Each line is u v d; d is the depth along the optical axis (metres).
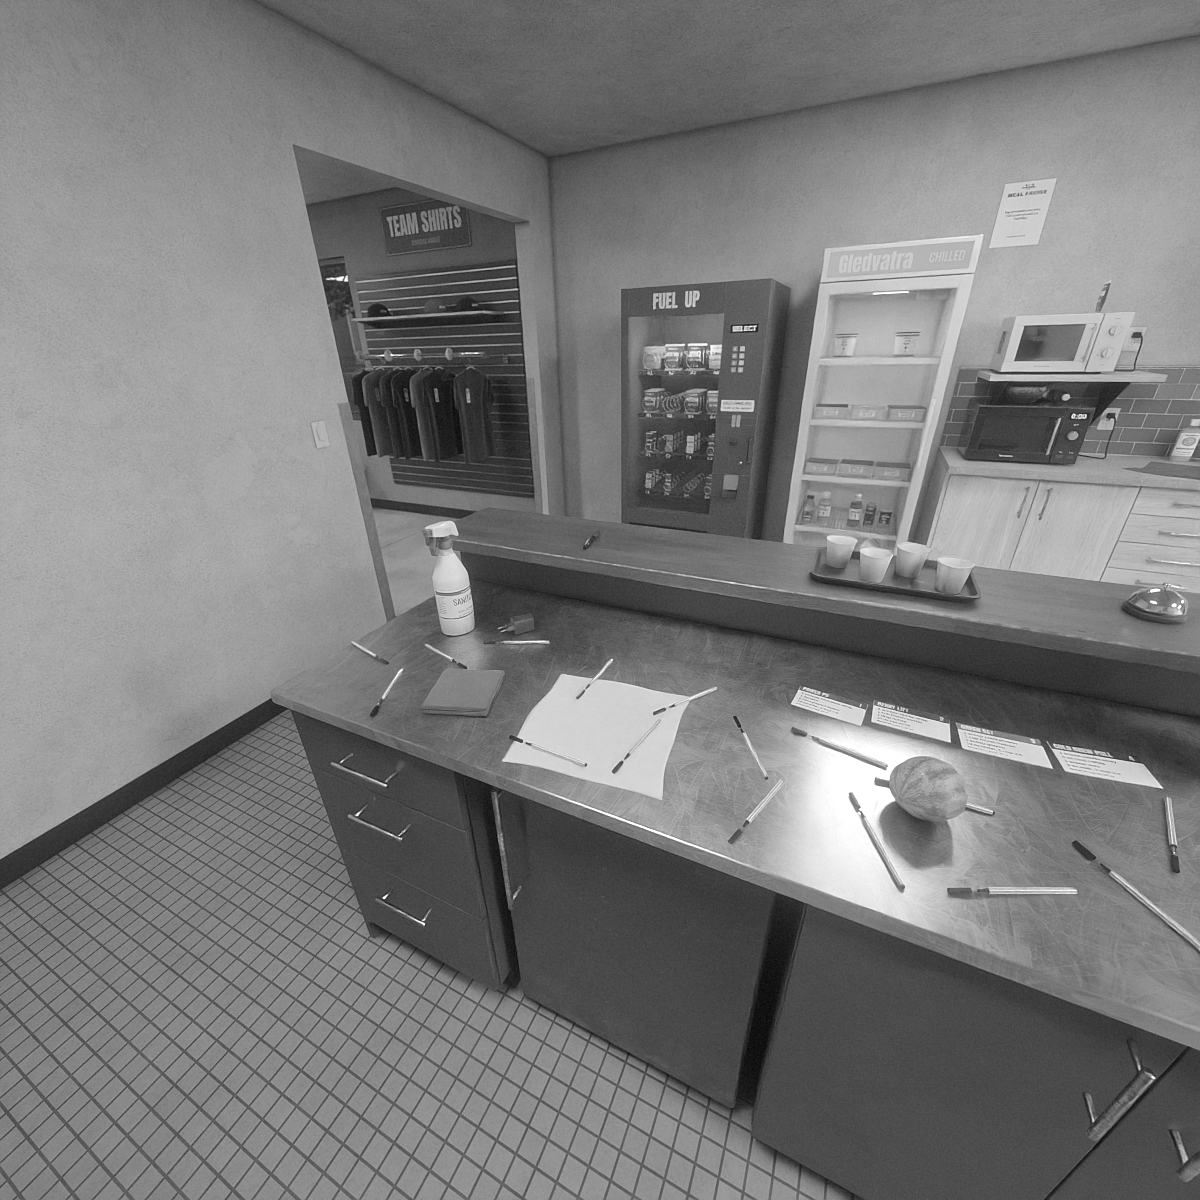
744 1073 1.239
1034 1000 0.639
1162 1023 0.553
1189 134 2.418
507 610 1.439
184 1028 1.350
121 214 1.695
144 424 1.849
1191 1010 0.554
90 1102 1.219
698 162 3.266
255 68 1.958
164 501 1.944
